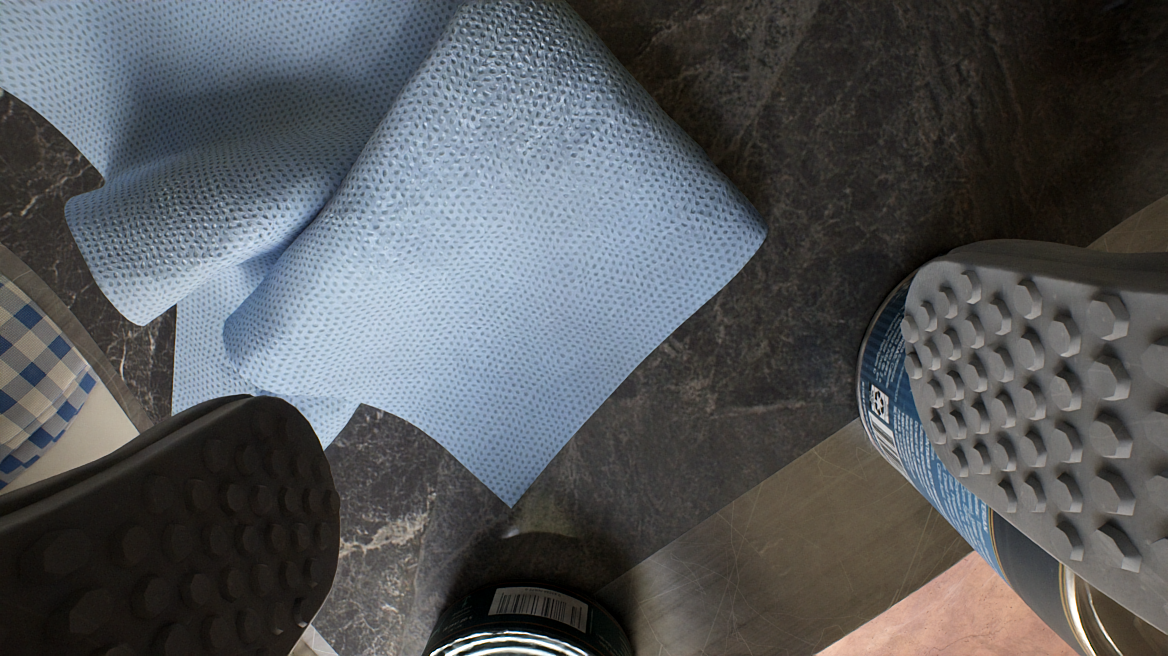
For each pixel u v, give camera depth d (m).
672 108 0.198
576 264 0.196
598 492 0.222
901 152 0.194
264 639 0.052
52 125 0.217
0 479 0.424
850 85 0.192
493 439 0.220
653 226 0.187
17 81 0.212
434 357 0.211
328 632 0.242
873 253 0.200
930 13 0.186
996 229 0.195
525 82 0.166
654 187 0.181
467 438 0.221
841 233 0.200
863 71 0.191
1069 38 0.183
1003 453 0.051
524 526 0.226
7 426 0.409
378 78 0.200
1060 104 0.186
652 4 0.193
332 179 0.182
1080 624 0.099
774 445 0.213
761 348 0.208
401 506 0.229
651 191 0.181
